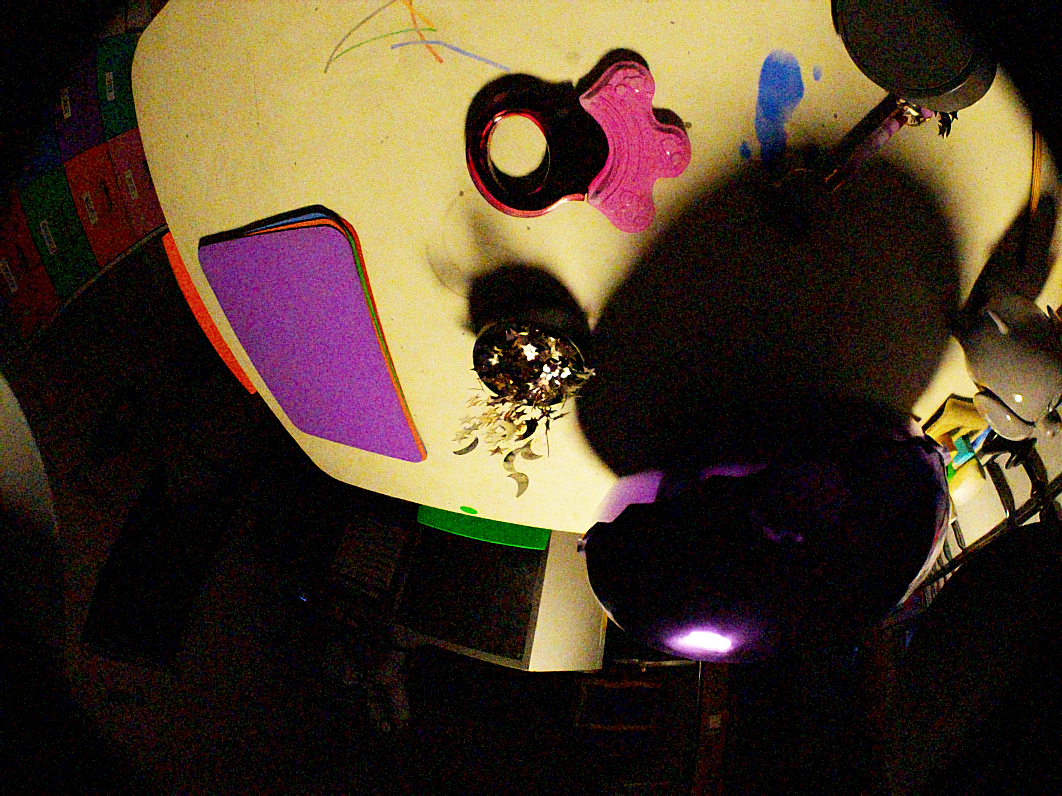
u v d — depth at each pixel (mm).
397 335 260
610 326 222
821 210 129
